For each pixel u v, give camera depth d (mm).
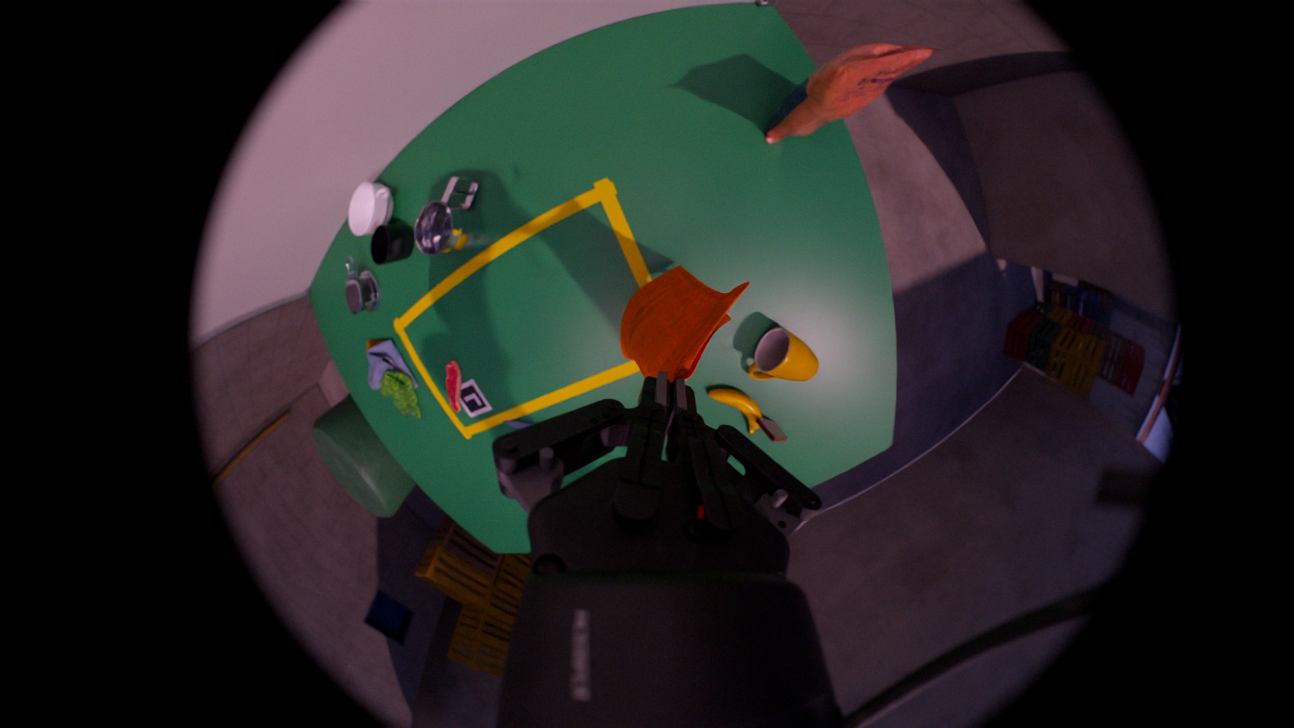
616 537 63
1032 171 564
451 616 1497
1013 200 855
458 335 470
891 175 1099
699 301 248
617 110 354
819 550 1739
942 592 844
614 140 377
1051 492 699
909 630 744
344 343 424
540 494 72
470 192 363
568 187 400
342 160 165
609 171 398
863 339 554
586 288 468
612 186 408
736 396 536
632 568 55
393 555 1229
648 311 322
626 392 549
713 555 65
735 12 265
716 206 436
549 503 65
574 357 512
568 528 60
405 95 170
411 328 449
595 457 112
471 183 366
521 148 359
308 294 330
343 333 414
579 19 224
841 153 404
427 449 573
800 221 454
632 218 432
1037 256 833
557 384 530
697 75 336
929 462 1890
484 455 587
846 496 2033
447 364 490
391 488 615
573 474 623
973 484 1401
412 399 498
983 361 1687
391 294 412
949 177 1086
